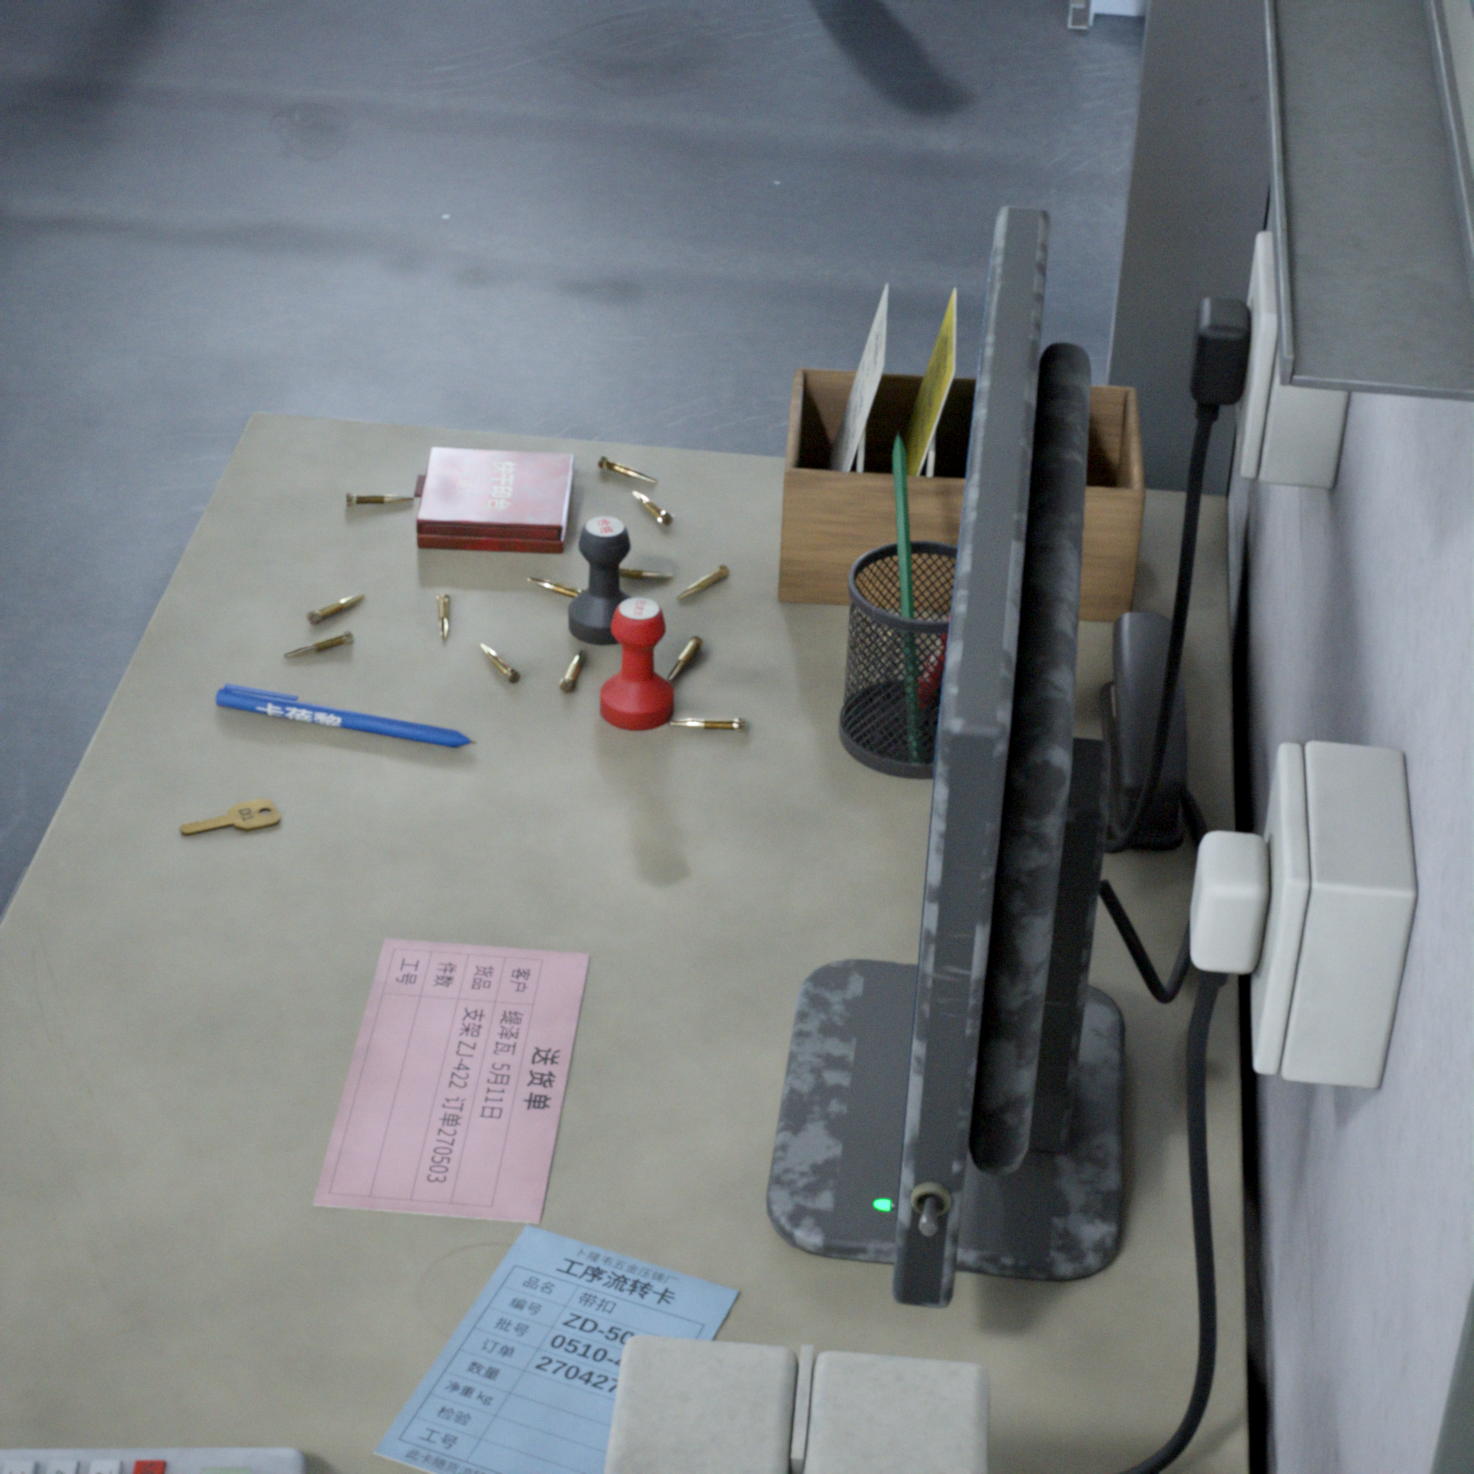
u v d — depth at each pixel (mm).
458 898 1615
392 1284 1391
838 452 1884
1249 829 1744
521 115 4220
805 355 3701
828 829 1673
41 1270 1390
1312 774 1126
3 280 3786
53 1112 1474
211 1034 1522
